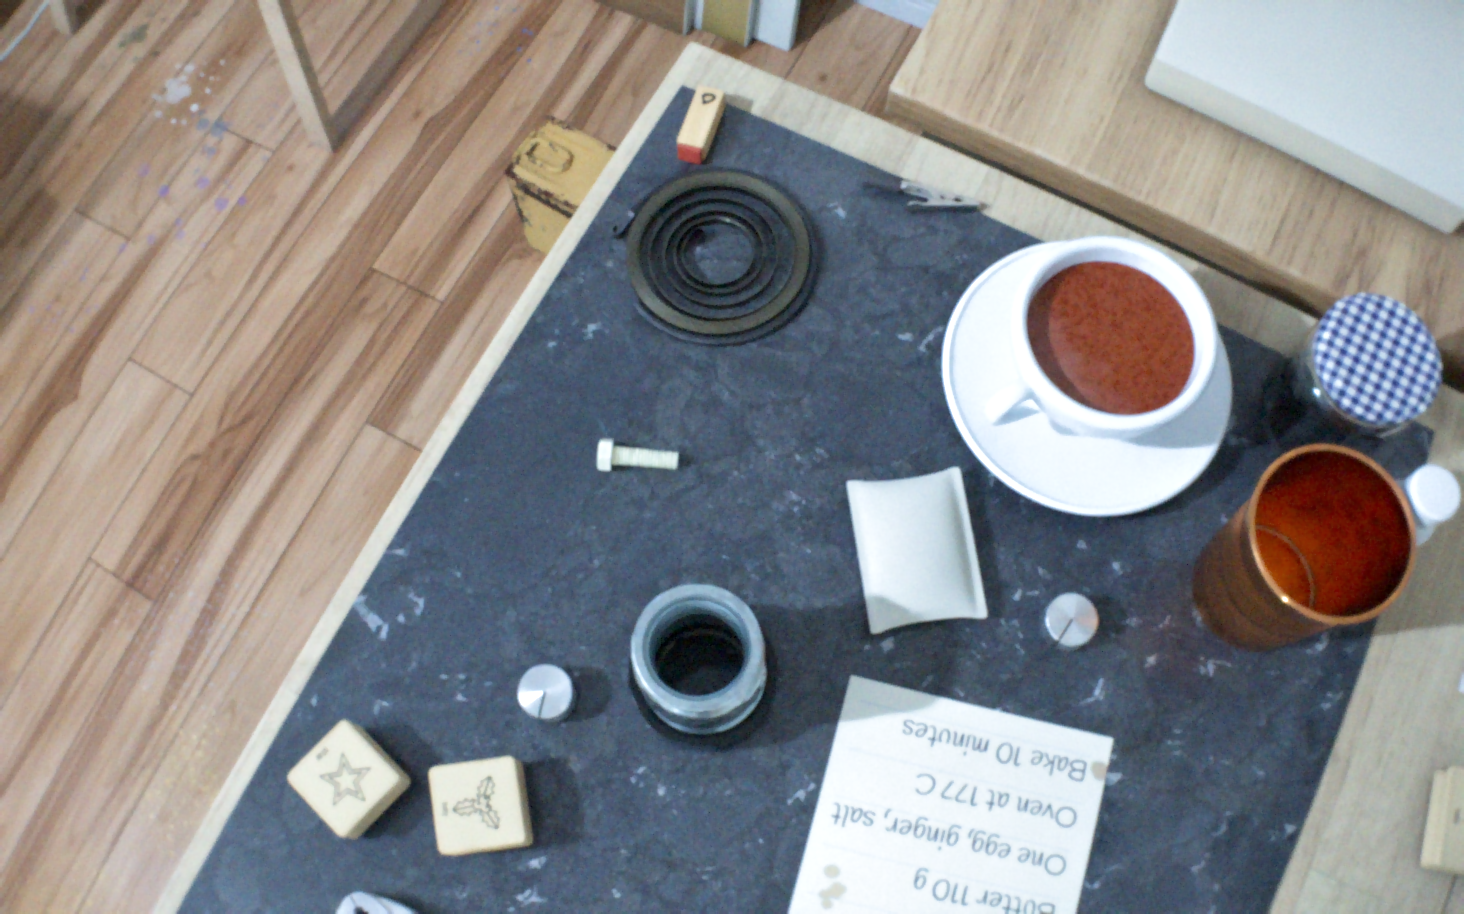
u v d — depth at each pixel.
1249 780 0.576
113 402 1.576
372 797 0.552
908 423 0.641
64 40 1.792
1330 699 0.589
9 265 1.652
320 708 0.590
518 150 1.495
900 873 0.563
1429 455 0.635
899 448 0.636
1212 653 0.598
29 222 1.676
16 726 1.424
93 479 1.539
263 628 1.473
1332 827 0.568
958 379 0.632
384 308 1.620
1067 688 0.593
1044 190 0.741
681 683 0.595
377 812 0.563
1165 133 0.704
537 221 1.558
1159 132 0.704
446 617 0.606
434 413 1.569
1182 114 0.709
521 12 1.786
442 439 0.640
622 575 0.614
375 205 1.674
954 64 0.720
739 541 0.620
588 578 0.613
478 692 0.594
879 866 0.564
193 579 1.493
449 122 1.720
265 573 1.496
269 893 0.559
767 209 0.684
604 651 0.601
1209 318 0.585
